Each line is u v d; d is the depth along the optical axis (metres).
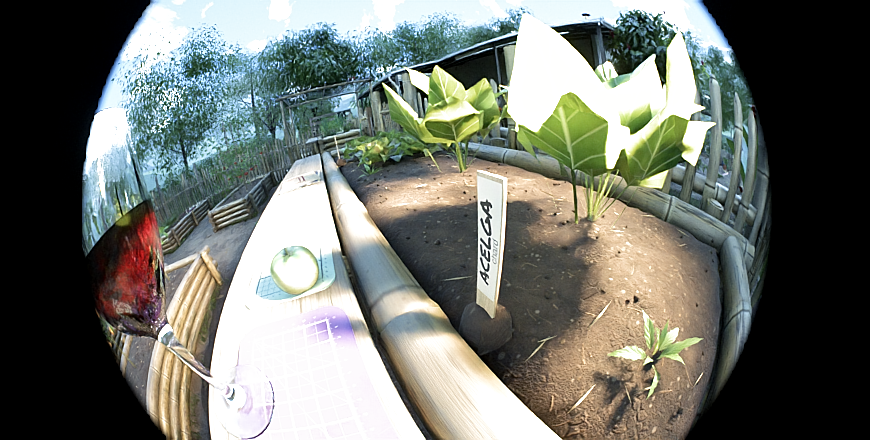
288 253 0.206
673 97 0.086
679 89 0.075
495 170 0.689
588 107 0.146
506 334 0.177
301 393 0.105
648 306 0.145
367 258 0.274
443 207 0.464
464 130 0.491
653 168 0.159
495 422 0.088
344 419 0.091
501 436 0.077
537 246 0.304
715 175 0.168
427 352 0.149
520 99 0.219
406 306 0.194
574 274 0.238
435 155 0.965
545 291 0.223
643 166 0.155
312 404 0.098
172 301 0.565
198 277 0.948
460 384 0.120
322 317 0.180
